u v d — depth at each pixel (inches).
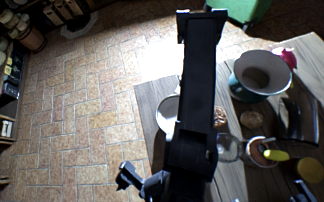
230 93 21.37
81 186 51.84
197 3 67.07
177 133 8.89
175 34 64.71
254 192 16.06
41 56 96.13
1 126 78.00
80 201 49.54
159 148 23.12
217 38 11.84
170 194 8.48
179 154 8.50
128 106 58.83
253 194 16.02
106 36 80.85
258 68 18.61
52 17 93.19
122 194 45.83
